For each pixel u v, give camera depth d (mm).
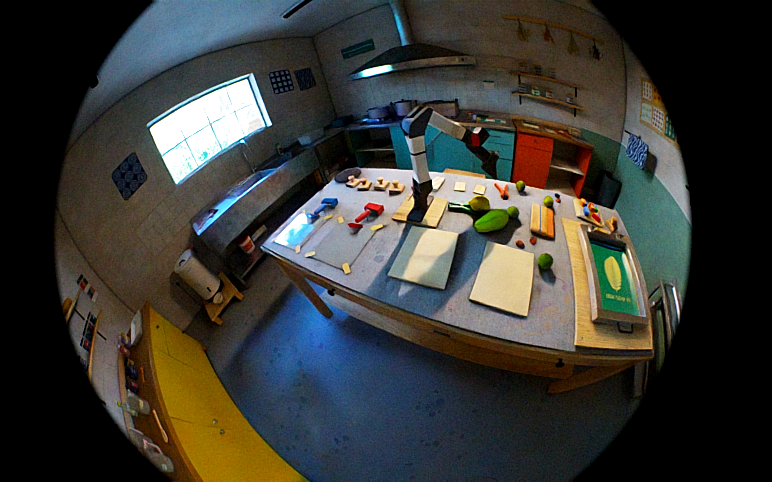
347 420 890
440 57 1503
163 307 1356
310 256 843
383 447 707
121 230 844
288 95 2393
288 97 2407
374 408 938
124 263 887
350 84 2745
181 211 1550
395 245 778
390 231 844
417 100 2479
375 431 807
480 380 903
